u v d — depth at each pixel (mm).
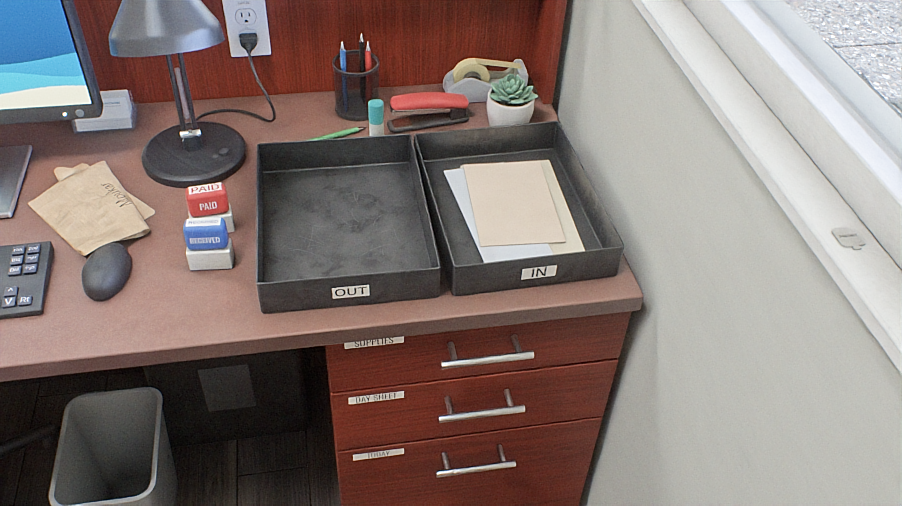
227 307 1156
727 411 1026
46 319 1129
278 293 1125
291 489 1792
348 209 1312
